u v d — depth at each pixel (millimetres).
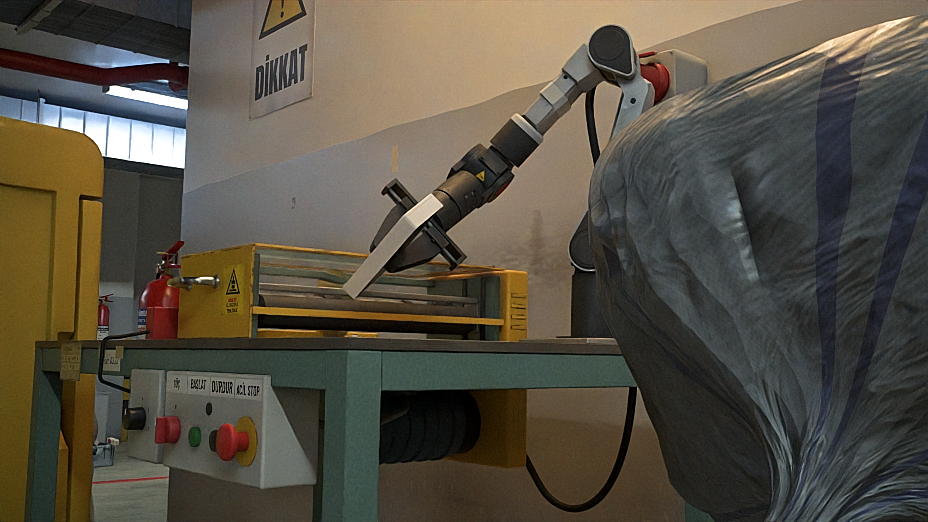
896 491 491
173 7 3732
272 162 2566
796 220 506
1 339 1697
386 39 2184
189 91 3046
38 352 1592
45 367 1561
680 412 622
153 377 1188
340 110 2315
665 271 567
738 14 1440
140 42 3941
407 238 1133
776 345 527
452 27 1993
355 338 864
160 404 1172
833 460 495
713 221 546
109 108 6818
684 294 557
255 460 965
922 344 456
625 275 603
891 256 460
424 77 2056
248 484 973
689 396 606
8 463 1695
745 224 544
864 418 485
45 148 1769
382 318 1356
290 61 2531
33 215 1758
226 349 1053
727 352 542
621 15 1625
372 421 870
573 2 1718
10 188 1726
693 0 1508
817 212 499
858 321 482
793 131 509
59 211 1785
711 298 545
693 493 656
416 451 1470
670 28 1540
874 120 469
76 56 5626
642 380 669
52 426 1582
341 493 847
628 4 1615
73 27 3770
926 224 444
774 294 524
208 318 1313
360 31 2274
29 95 6501
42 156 1763
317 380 898
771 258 523
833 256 489
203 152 2922
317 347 899
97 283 1844
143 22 3702
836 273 489
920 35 466
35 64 3656
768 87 533
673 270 565
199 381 1082
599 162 661
